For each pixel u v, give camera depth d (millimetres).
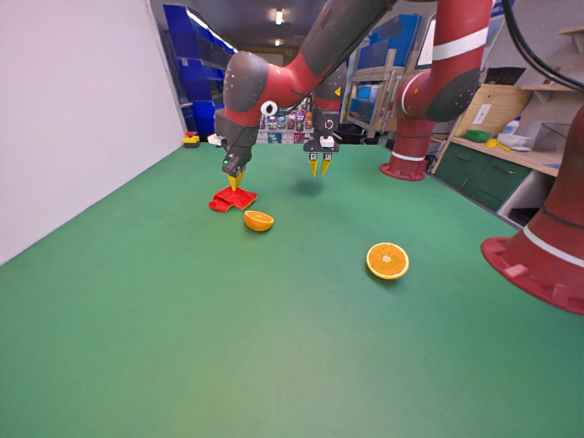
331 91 486
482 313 330
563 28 1324
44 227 443
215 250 429
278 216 548
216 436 204
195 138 1042
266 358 264
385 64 2742
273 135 2171
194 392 232
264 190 676
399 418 221
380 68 2875
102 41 599
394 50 2613
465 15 397
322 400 231
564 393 244
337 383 245
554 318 327
